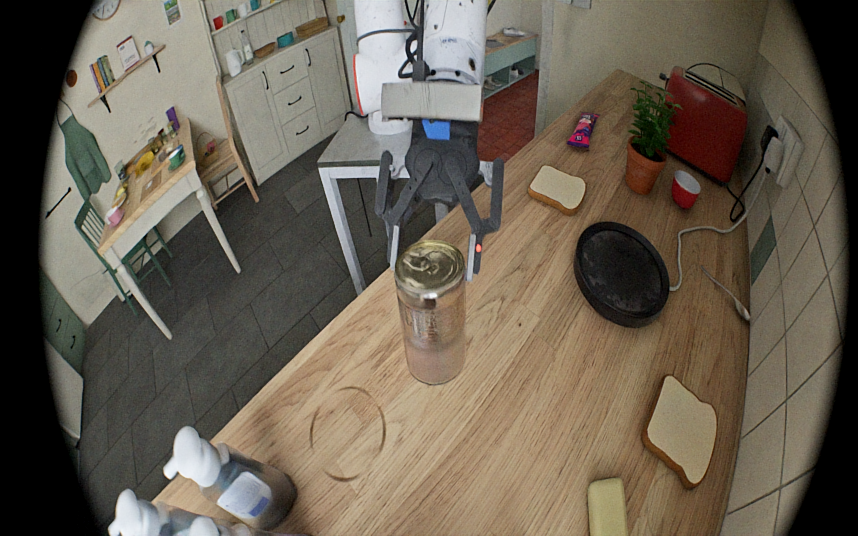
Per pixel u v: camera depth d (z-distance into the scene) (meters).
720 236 0.498
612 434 0.320
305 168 2.607
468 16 0.297
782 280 0.285
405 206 0.316
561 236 0.530
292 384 0.393
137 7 1.236
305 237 2.023
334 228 2.051
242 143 2.303
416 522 0.286
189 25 1.686
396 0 0.377
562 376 0.377
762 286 0.353
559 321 0.427
